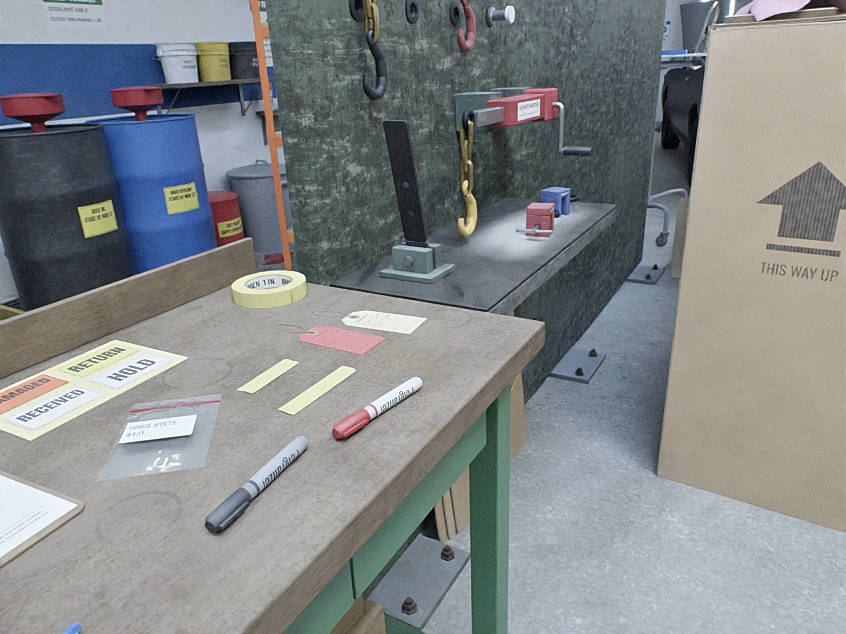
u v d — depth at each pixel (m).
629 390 2.523
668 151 8.481
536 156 2.110
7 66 3.314
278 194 2.612
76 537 0.525
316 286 1.101
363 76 1.182
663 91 8.812
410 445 0.630
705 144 1.606
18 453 0.648
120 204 3.387
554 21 2.060
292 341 0.883
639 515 1.839
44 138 2.911
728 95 1.540
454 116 1.573
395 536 0.711
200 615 0.444
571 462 2.093
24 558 0.505
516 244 1.436
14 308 3.320
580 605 1.548
